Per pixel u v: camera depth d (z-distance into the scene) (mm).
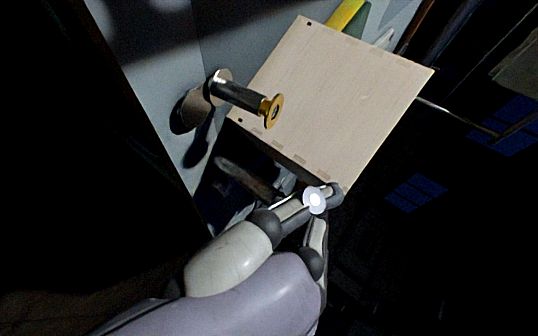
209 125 190
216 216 334
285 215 96
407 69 170
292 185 780
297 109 185
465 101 4332
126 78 113
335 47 187
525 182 4790
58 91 732
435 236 7391
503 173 4933
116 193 1176
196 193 241
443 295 6643
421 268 7306
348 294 6700
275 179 376
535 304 4454
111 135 965
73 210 1030
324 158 172
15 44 603
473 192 5614
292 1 184
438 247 7648
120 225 1347
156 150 697
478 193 5542
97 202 1112
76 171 934
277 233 88
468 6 1346
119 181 1146
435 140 5094
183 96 148
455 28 1449
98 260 1372
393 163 6316
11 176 764
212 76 153
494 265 5640
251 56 182
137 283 1971
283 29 196
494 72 737
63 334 1526
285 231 93
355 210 8228
